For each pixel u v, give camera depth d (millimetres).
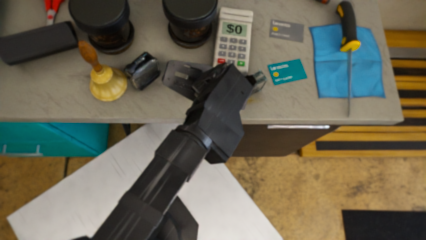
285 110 622
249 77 564
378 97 649
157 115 597
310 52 671
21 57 565
